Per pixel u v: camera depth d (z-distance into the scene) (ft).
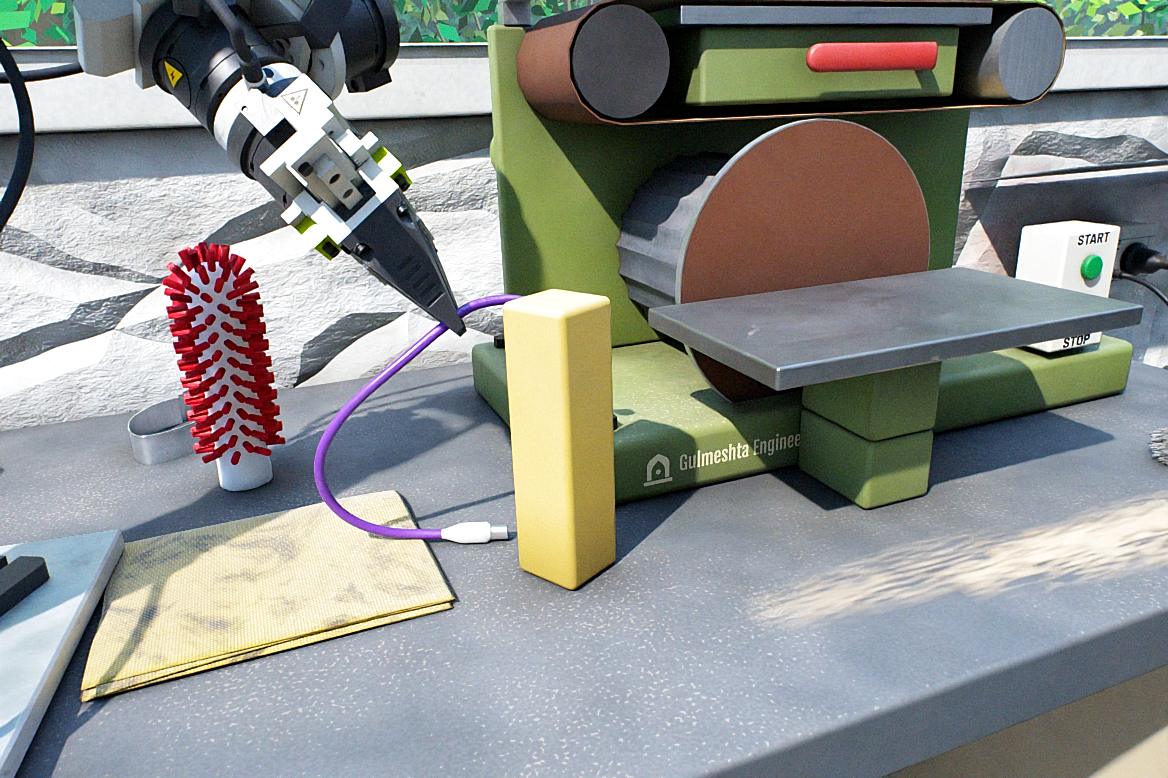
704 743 1.090
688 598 1.404
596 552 1.454
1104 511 1.640
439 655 1.281
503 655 1.276
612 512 1.470
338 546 1.569
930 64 1.952
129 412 2.360
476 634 1.328
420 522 1.688
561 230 2.121
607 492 1.446
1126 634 1.316
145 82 1.501
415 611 1.381
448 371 2.623
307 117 1.248
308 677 1.241
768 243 1.765
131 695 1.216
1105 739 2.283
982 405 2.035
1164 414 2.100
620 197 2.156
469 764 1.069
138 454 2.012
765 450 1.816
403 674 1.241
